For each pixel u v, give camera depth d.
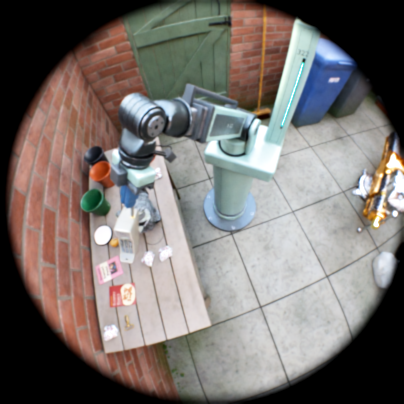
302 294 1.296
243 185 1.052
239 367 1.114
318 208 1.590
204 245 1.517
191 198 1.722
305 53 0.463
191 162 1.911
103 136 1.423
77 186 0.862
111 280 0.731
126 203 0.421
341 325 1.161
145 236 0.809
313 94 1.579
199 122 0.405
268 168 0.781
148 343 0.621
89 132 1.171
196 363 1.143
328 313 1.215
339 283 1.301
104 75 1.360
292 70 0.525
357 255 1.379
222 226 1.530
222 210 1.435
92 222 0.856
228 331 1.227
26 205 0.512
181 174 1.852
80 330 0.556
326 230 1.497
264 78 1.883
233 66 1.667
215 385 1.066
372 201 1.328
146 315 0.666
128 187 0.370
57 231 0.634
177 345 1.203
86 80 1.313
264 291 1.331
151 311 0.672
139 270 0.745
